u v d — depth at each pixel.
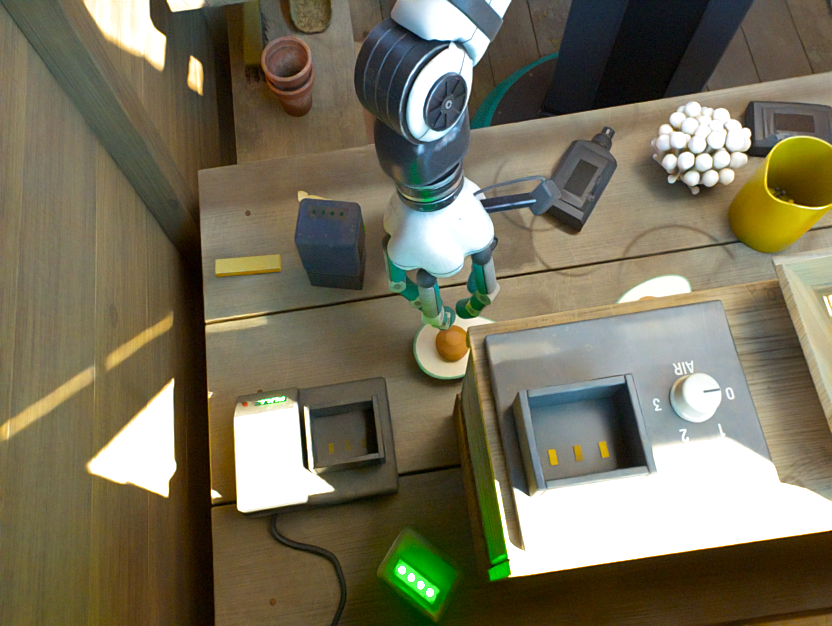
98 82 0.684
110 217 0.763
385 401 0.765
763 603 0.715
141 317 0.817
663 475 0.483
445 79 0.488
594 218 0.863
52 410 0.580
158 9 1.082
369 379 0.774
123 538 0.687
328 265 0.779
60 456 0.583
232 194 0.891
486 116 1.619
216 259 0.851
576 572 0.730
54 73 0.666
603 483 0.459
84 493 0.618
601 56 1.402
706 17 1.229
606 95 1.484
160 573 0.774
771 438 0.501
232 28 1.417
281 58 1.278
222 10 1.413
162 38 1.081
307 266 0.787
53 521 0.559
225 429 0.791
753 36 1.977
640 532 0.471
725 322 0.517
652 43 1.323
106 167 0.772
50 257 0.612
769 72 1.936
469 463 0.685
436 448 0.776
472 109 1.931
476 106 1.934
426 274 0.619
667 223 0.858
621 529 0.472
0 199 0.545
